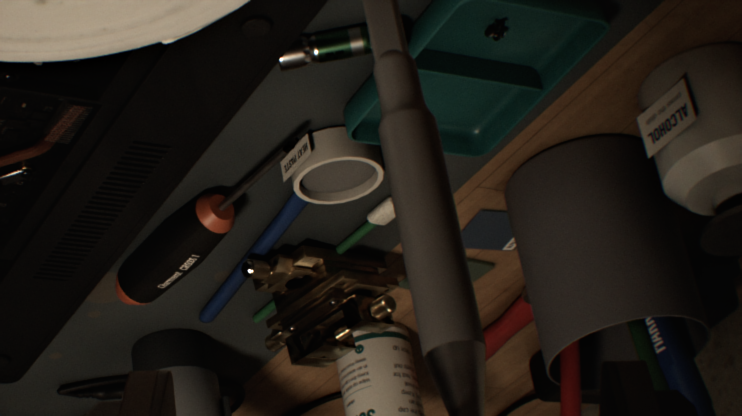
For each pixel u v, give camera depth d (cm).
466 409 42.3
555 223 78.9
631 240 77.2
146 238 83.5
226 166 78.3
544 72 73.1
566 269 77.8
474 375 42.6
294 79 72.5
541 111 77.3
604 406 26.6
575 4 68.2
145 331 92.8
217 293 89.0
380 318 84.5
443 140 76.8
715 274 90.4
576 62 71.0
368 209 83.6
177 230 79.7
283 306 87.1
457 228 44.7
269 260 85.1
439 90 74.3
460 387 42.5
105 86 67.0
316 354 86.8
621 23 71.6
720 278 90.9
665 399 26.1
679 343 79.6
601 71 75.2
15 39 50.0
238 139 76.3
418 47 68.9
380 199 82.9
